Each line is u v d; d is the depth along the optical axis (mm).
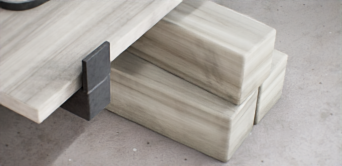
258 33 1027
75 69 727
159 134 1122
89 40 765
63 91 706
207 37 1015
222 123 1032
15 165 1059
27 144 1095
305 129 1141
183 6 1074
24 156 1075
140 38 1095
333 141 1122
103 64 734
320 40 1331
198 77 1059
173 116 1081
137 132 1124
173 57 1071
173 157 1085
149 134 1122
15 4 799
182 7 1072
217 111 1032
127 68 1101
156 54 1091
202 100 1049
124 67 1102
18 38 764
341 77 1247
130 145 1101
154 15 815
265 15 1387
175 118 1081
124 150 1093
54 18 795
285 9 1407
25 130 1118
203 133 1065
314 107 1183
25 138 1104
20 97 691
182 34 1034
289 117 1162
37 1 808
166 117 1090
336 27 1366
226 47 999
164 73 1094
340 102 1195
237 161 1082
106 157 1080
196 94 1059
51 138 1107
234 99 1036
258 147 1107
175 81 1081
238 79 1011
